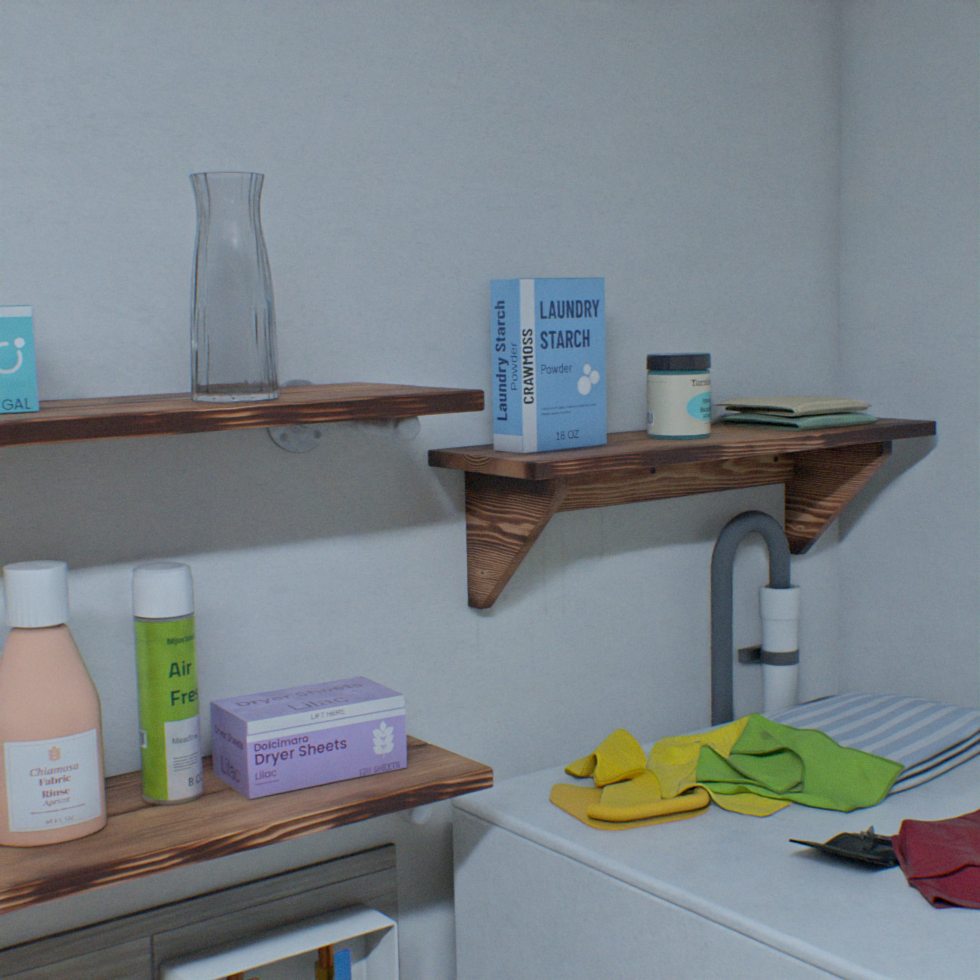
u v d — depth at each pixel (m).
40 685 1.319
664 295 1.924
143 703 1.427
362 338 1.664
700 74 1.928
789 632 2.032
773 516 2.079
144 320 1.512
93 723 1.351
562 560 1.862
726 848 1.507
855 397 2.115
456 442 1.752
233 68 1.546
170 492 1.545
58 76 1.440
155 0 1.490
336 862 1.690
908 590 2.071
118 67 1.474
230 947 1.599
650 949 1.444
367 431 1.497
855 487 1.986
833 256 2.106
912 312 2.023
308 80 1.598
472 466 1.658
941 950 1.263
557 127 1.800
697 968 1.393
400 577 1.722
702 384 1.773
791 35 2.020
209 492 1.571
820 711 1.846
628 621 1.936
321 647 1.667
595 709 1.915
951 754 1.730
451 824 1.795
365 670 1.704
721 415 2.003
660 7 1.879
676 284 1.935
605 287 1.865
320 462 1.646
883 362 2.070
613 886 1.481
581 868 1.520
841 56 2.080
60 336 1.463
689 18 1.909
